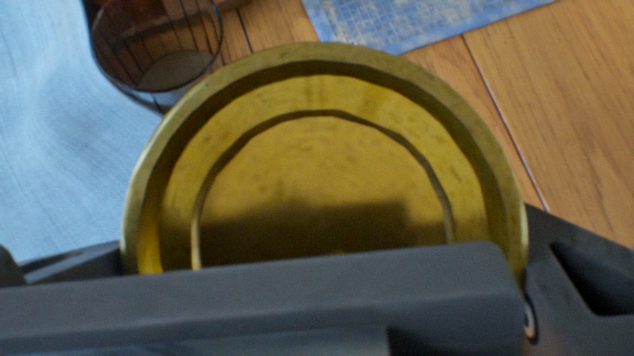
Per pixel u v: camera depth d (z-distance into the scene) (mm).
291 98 90
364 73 86
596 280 83
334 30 425
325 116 91
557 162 401
